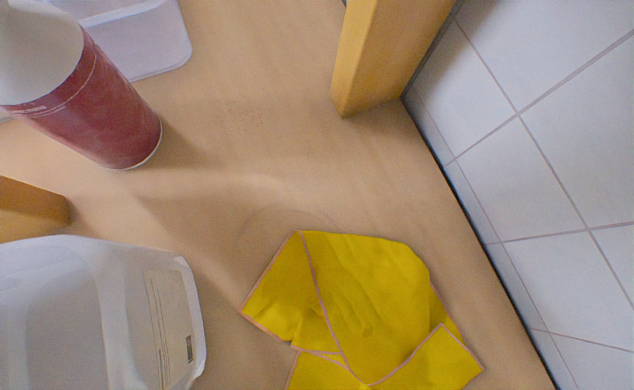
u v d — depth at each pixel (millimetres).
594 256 226
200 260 320
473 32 253
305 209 344
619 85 169
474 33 252
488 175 307
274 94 378
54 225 301
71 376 136
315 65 394
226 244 327
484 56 253
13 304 131
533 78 219
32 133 340
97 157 294
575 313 264
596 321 245
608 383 255
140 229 323
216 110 366
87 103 229
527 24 206
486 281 339
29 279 142
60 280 151
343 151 366
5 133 337
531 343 325
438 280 335
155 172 341
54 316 140
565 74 196
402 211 353
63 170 332
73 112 225
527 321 333
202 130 358
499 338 324
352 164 362
